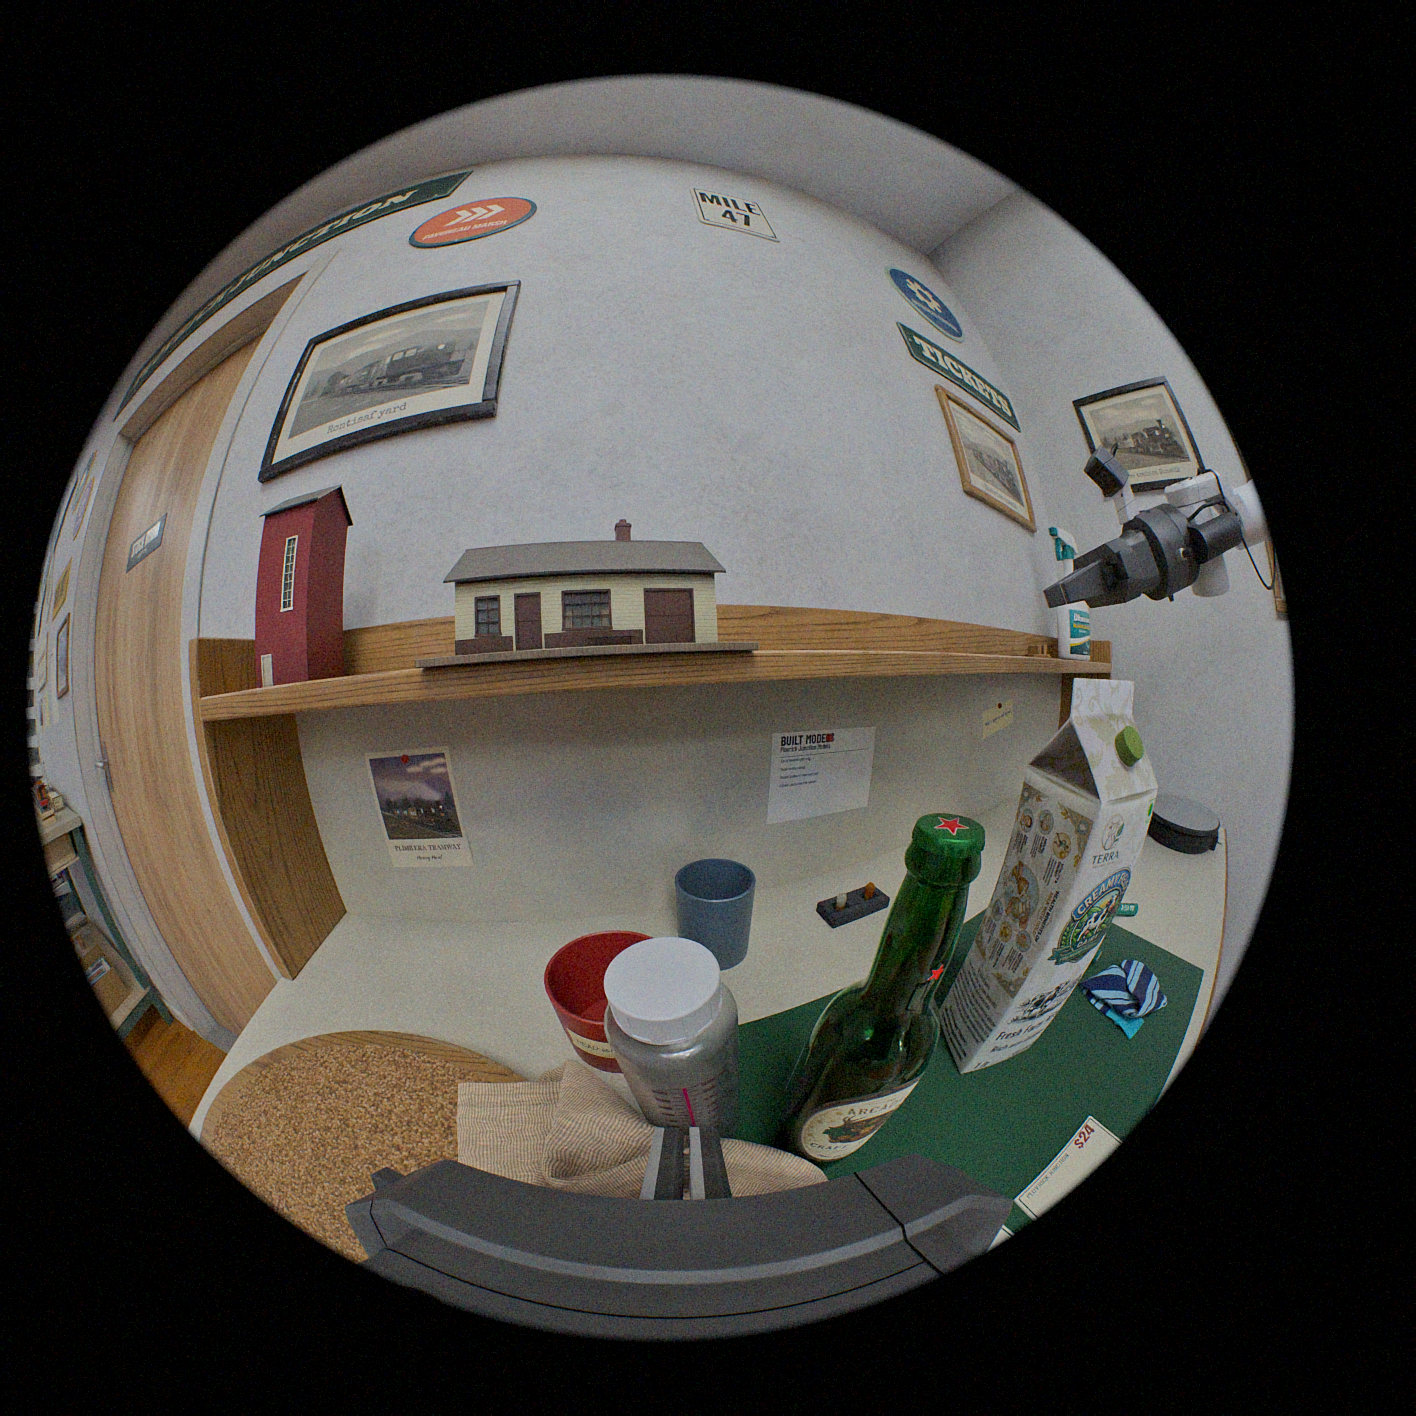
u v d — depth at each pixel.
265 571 0.181
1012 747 0.505
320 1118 0.059
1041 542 0.524
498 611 0.216
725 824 0.392
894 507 0.423
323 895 0.280
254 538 0.259
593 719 0.351
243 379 0.173
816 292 0.357
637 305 0.318
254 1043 0.089
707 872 0.344
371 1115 0.082
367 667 0.300
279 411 0.220
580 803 0.358
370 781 0.311
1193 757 0.196
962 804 0.482
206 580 0.240
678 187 0.258
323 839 0.303
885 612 0.436
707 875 0.345
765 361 0.362
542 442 0.330
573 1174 0.076
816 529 0.403
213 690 0.163
